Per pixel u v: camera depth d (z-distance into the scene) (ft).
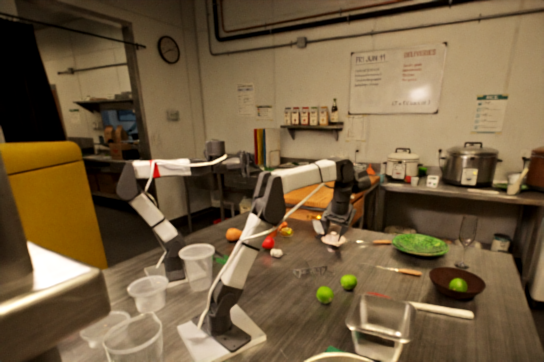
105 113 18.413
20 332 0.413
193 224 14.500
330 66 10.981
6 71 8.032
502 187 7.851
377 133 10.813
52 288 0.445
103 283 0.506
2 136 7.966
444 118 9.691
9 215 0.446
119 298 3.396
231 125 13.823
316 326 2.922
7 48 7.803
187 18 12.911
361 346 2.470
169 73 12.527
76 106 19.306
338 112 11.289
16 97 8.179
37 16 16.762
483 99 9.065
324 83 11.252
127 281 3.758
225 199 15.229
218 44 13.009
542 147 7.758
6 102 8.101
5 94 8.036
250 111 13.123
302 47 11.228
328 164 2.776
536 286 7.626
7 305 0.402
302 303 3.293
